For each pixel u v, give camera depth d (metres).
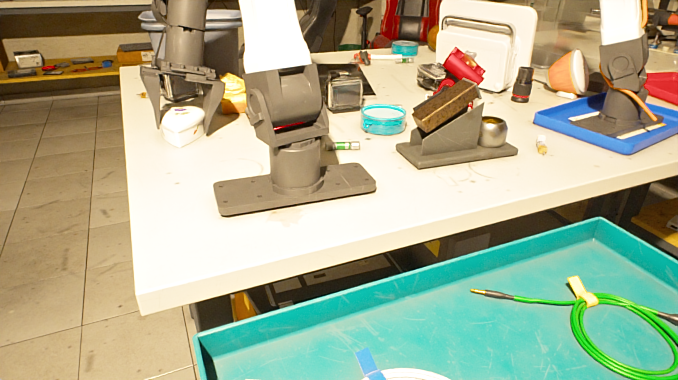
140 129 0.758
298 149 0.519
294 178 0.534
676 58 1.492
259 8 0.476
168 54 0.695
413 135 0.681
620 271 0.484
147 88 0.664
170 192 0.574
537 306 0.433
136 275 0.432
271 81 0.488
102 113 3.132
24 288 1.573
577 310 0.424
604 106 0.813
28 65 2.961
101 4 2.651
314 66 0.516
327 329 0.400
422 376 0.350
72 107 3.224
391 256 1.119
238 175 0.620
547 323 0.414
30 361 1.306
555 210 1.917
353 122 0.815
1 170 2.345
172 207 0.542
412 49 1.294
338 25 4.018
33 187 2.197
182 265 0.447
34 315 1.464
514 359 0.377
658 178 0.707
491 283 0.461
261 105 0.498
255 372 0.358
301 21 2.990
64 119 3.012
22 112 3.109
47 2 2.541
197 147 0.699
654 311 0.421
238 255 0.464
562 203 0.628
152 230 0.499
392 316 0.416
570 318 0.416
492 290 0.440
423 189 0.599
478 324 0.410
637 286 0.463
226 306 0.525
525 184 0.620
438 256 1.047
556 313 0.425
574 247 0.520
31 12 2.559
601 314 0.426
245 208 0.523
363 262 1.094
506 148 0.693
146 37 3.426
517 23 0.935
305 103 0.518
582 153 0.720
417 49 1.311
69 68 2.995
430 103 0.655
